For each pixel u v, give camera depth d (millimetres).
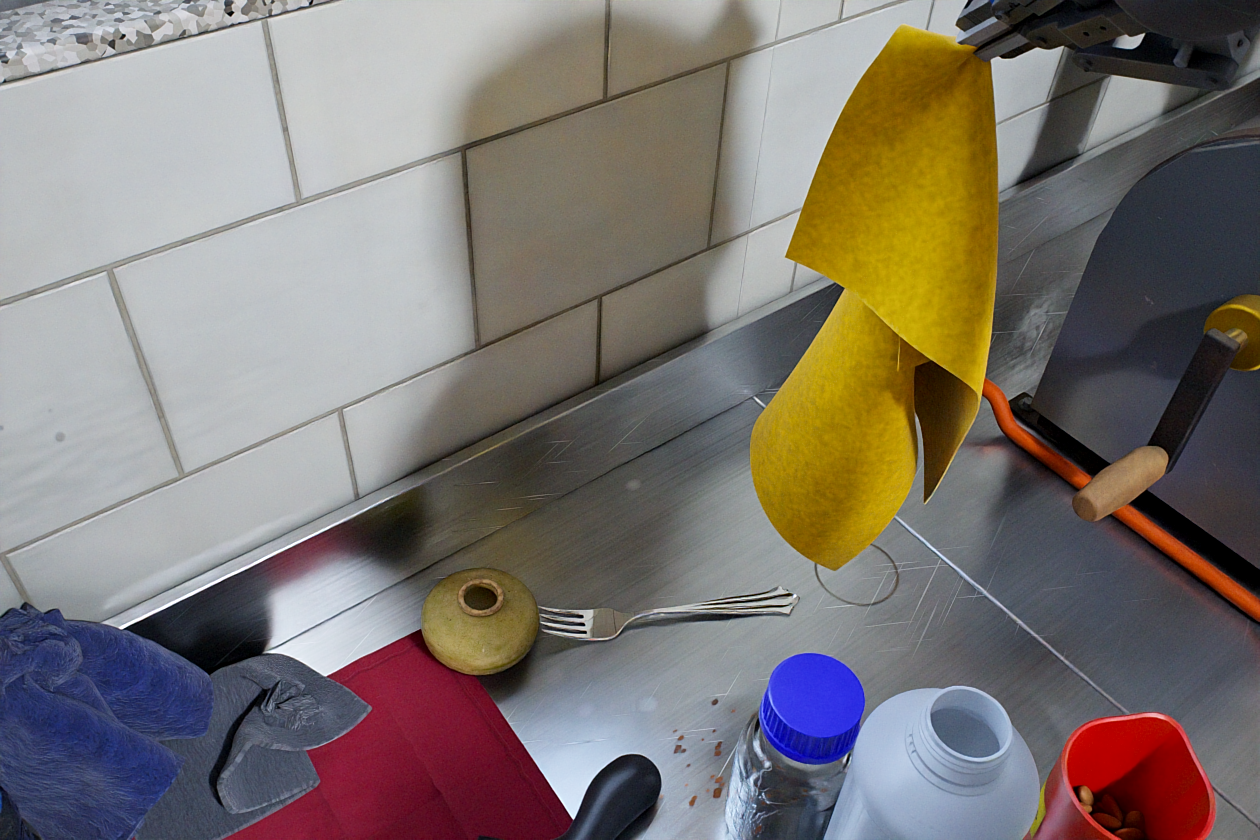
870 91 491
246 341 624
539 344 780
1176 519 895
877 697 767
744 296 901
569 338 796
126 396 597
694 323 880
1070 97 1041
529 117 655
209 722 687
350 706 737
